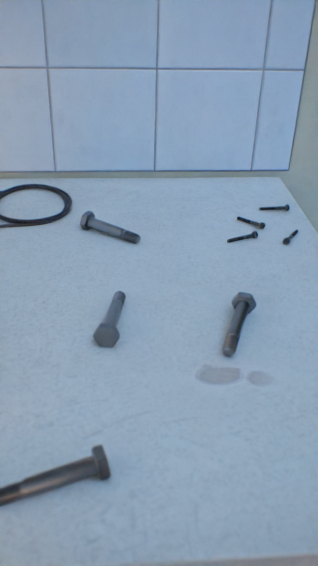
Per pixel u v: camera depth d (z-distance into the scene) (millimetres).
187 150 843
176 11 739
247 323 538
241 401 450
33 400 445
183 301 566
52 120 805
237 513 364
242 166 863
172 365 484
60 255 638
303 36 767
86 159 838
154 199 773
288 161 865
